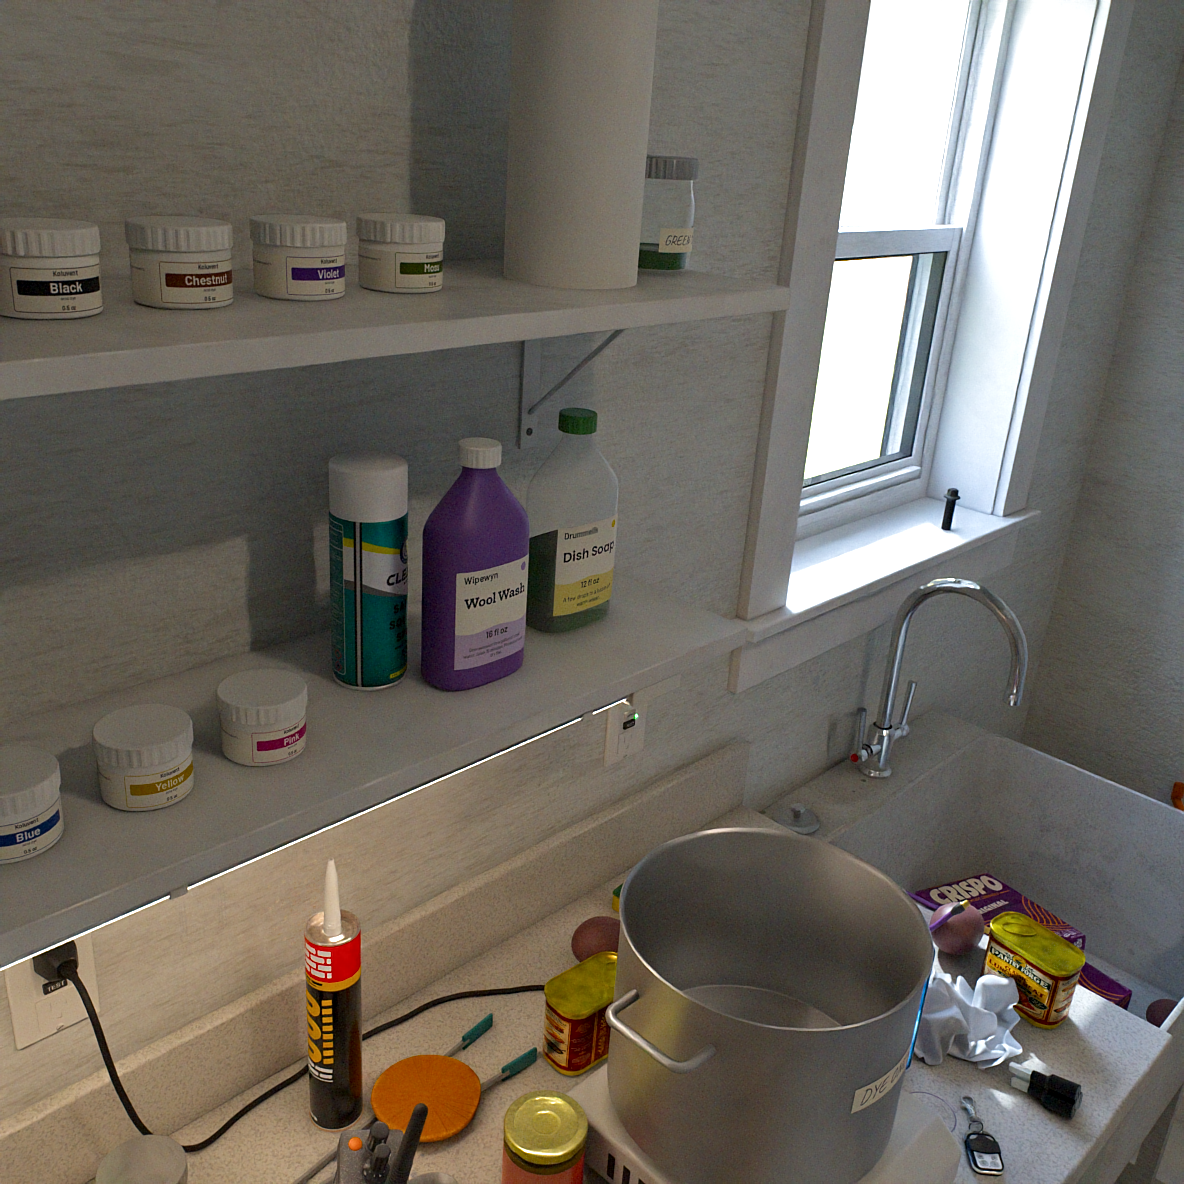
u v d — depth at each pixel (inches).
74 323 25.92
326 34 34.78
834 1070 35.42
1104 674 93.32
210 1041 42.45
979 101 73.88
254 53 33.40
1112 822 74.75
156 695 36.37
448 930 50.29
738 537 58.99
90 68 30.41
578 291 35.48
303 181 35.74
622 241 36.09
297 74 34.52
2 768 28.52
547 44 33.61
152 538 35.85
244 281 32.94
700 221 49.41
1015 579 87.46
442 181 39.39
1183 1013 55.97
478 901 51.16
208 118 33.03
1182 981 73.43
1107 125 72.82
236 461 37.10
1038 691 97.63
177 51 31.85
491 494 36.51
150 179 32.41
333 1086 42.25
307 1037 42.24
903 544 73.55
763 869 44.51
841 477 75.26
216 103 33.06
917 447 81.15
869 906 42.59
